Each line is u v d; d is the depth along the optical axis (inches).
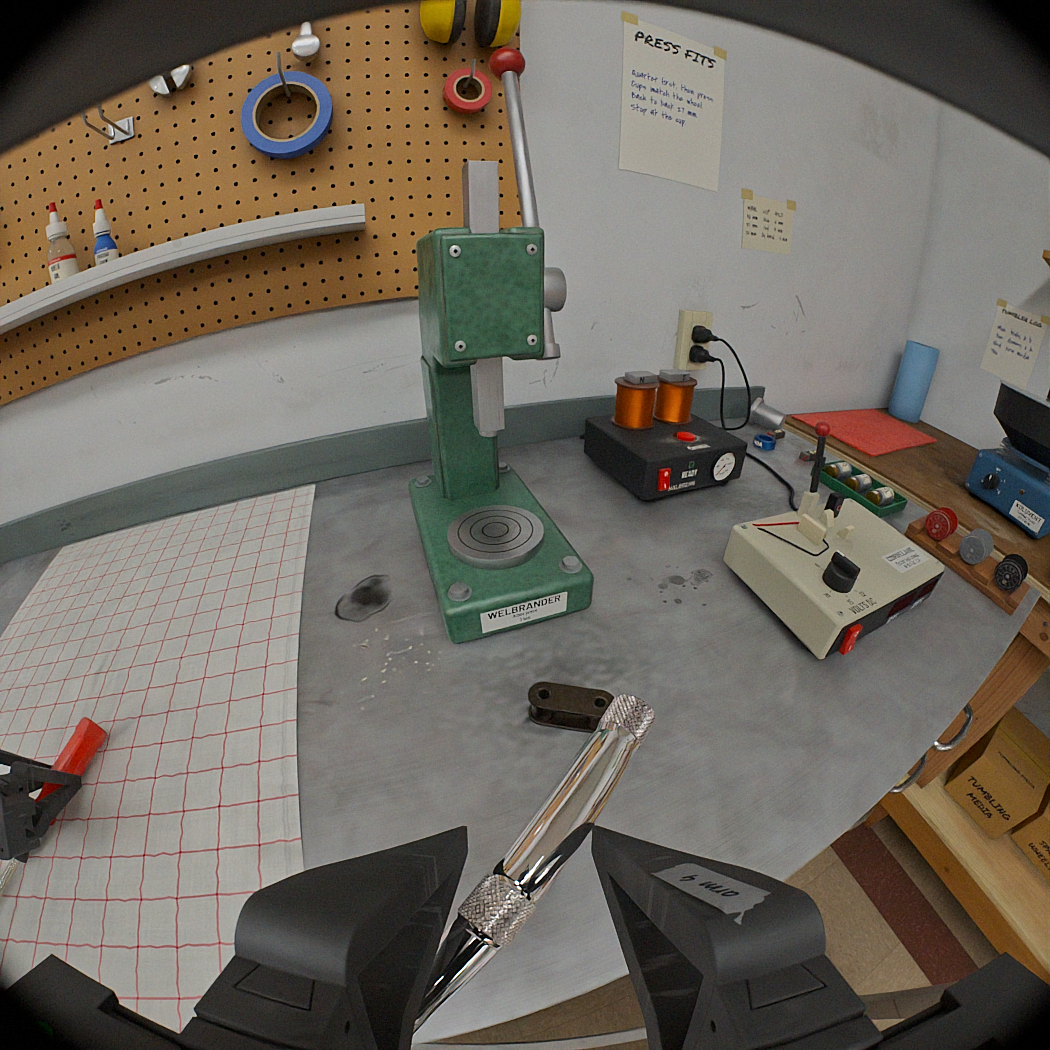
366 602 16.49
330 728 11.81
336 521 21.43
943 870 23.18
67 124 8.54
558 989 6.33
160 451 20.63
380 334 22.67
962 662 12.64
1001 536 20.09
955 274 30.59
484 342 11.48
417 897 2.75
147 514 21.39
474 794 10.40
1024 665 19.63
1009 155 18.96
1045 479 19.36
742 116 20.87
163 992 4.64
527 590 14.68
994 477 21.75
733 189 24.11
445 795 10.34
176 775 9.59
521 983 6.45
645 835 9.37
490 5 11.44
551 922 7.65
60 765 7.75
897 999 8.42
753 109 20.67
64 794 7.18
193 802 9.03
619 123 19.66
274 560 18.58
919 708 11.37
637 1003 23.99
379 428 24.96
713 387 33.25
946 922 22.81
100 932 5.16
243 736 11.13
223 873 7.60
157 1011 4.22
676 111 19.83
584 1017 23.26
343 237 18.35
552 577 15.17
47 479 17.62
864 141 23.80
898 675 12.68
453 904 7.95
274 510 22.33
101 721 10.44
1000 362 29.08
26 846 4.52
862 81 20.15
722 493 23.81
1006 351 28.04
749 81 19.27
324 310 20.74
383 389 24.49
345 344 22.21
